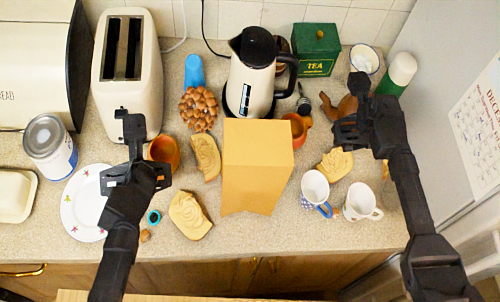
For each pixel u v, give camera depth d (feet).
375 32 3.959
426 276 1.680
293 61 3.004
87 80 3.335
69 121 3.070
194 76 3.314
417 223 1.848
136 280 3.960
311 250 3.011
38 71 2.862
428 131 3.287
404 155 2.052
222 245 2.932
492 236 2.613
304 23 3.585
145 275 3.823
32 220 2.819
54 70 2.877
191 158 3.227
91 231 2.804
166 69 3.607
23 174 2.927
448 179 2.992
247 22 3.720
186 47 3.759
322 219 3.138
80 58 3.143
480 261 2.724
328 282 4.893
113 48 3.078
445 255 1.751
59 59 2.878
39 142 2.706
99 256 2.777
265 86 3.056
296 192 3.215
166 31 3.747
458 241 2.856
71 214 2.840
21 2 2.977
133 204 1.815
